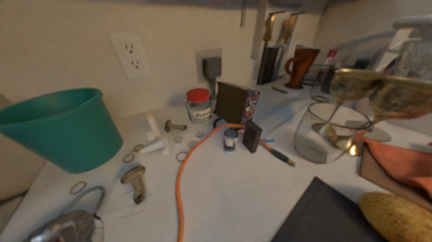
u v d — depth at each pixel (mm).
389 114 185
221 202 185
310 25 678
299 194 190
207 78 484
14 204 283
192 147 274
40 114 227
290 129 314
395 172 204
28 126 155
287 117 334
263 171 223
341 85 230
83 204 190
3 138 277
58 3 232
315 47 772
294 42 669
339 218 163
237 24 446
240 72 568
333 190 191
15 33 224
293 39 658
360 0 578
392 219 138
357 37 621
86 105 194
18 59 238
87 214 161
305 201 181
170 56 379
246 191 196
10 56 232
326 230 154
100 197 180
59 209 185
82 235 144
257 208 177
